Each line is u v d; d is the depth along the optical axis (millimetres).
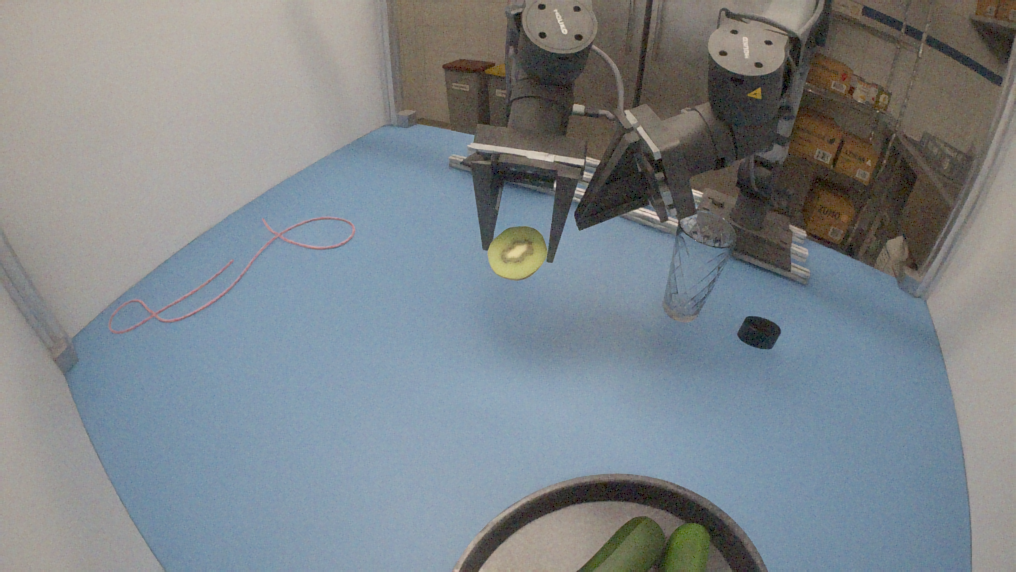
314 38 770
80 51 360
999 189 386
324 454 408
